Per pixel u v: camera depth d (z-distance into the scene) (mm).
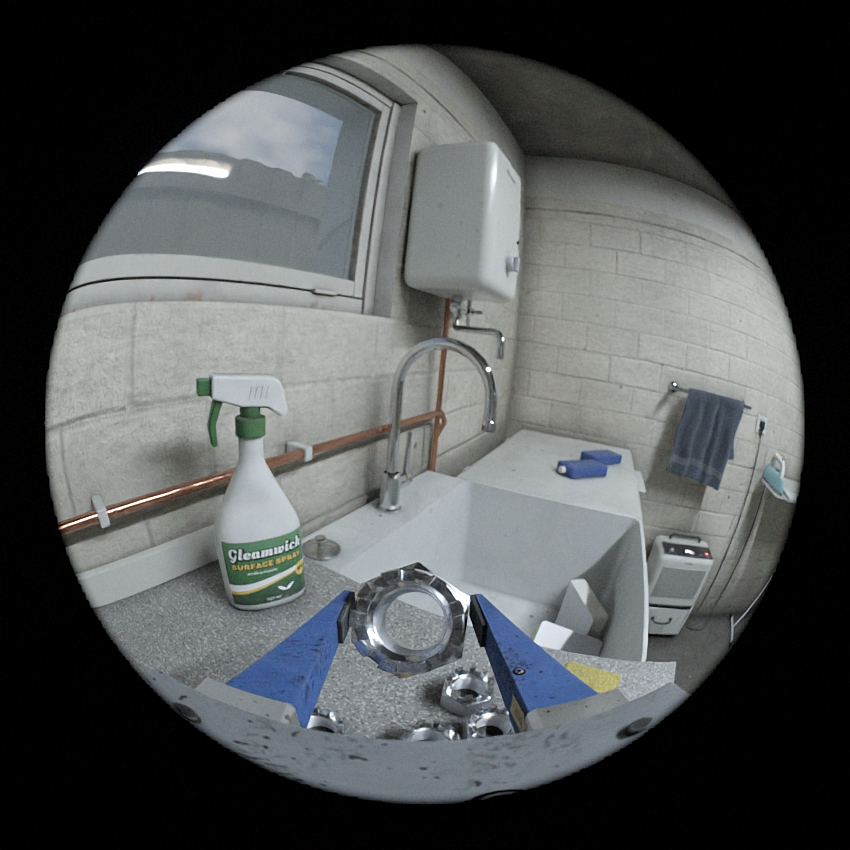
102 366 274
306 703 71
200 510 438
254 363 491
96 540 270
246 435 344
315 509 668
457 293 799
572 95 769
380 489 778
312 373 604
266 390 352
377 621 144
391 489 765
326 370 633
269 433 541
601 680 256
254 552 356
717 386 1287
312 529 667
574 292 1554
